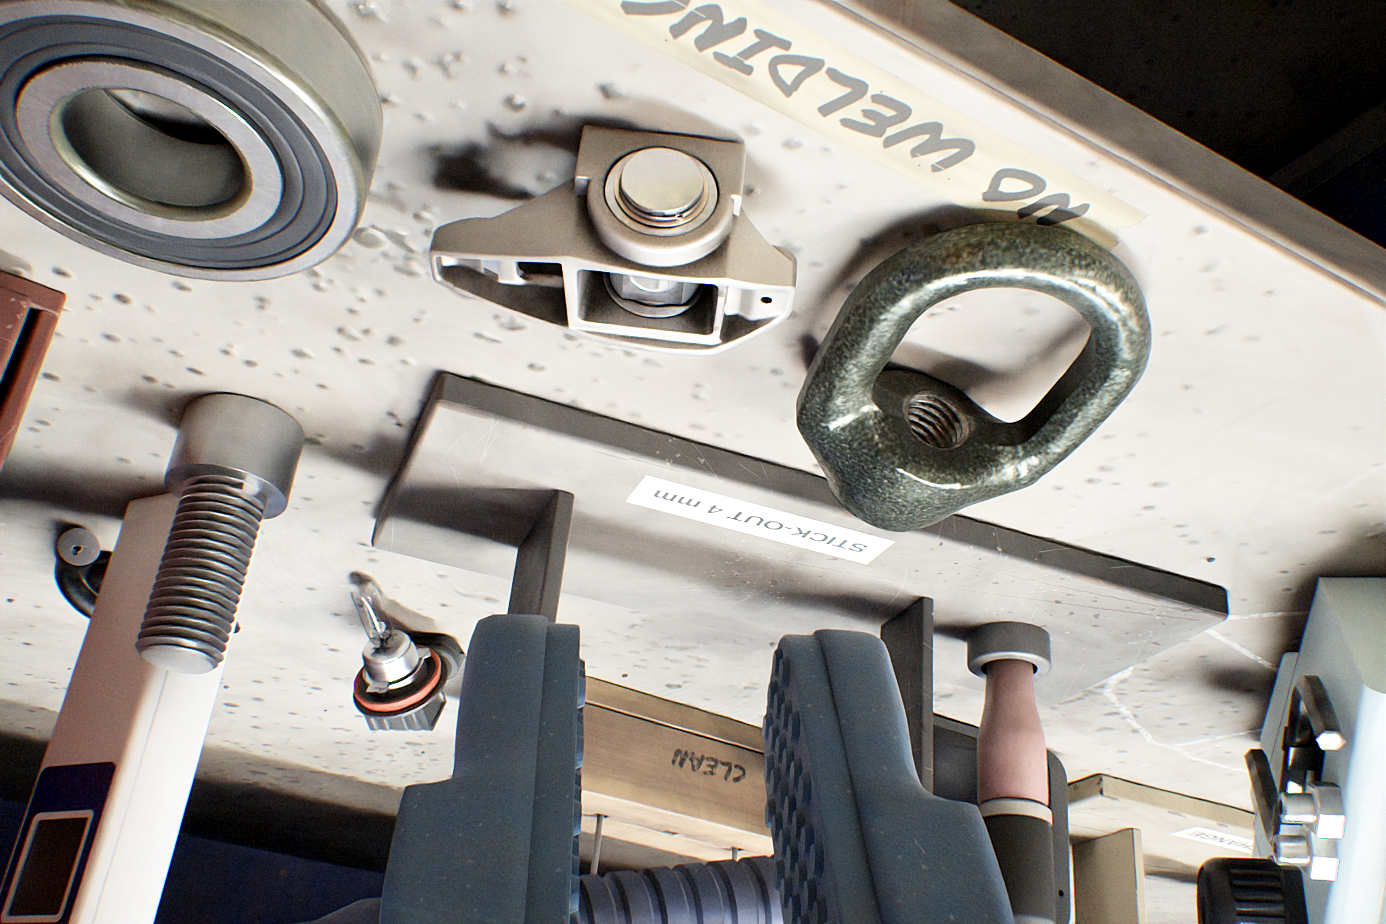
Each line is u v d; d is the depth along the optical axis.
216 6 0.211
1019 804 0.376
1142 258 0.269
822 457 0.300
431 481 0.353
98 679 0.365
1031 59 0.245
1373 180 1.436
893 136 0.244
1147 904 0.735
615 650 0.473
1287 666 0.419
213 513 0.331
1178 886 0.696
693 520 0.361
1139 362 0.273
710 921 0.326
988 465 0.296
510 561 0.392
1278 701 0.431
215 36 0.210
